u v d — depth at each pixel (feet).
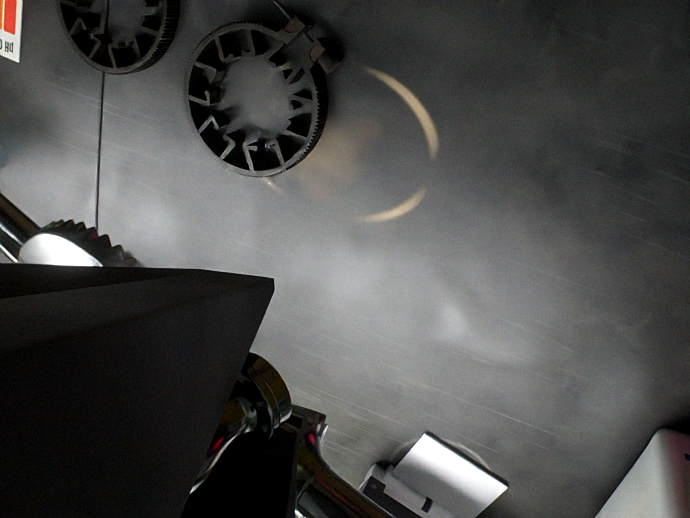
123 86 1.393
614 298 1.169
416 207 1.249
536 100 1.083
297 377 1.538
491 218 1.200
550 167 1.120
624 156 1.063
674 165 1.037
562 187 1.126
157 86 1.360
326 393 1.524
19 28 1.435
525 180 1.147
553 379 1.284
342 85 1.205
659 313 1.146
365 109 1.207
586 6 0.992
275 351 1.531
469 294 1.280
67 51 1.414
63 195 1.598
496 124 1.127
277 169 1.276
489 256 1.232
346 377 1.482
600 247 1.142
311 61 1.159
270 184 1.351
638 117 1.029
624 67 1.007
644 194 1.075
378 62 1.161
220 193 1.409
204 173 1.404
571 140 1.088
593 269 1.163
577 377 1.262
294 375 1.539
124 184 1.504
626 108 1.031
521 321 1.260
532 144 1.116
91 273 0.171
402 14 1.110
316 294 1.419
